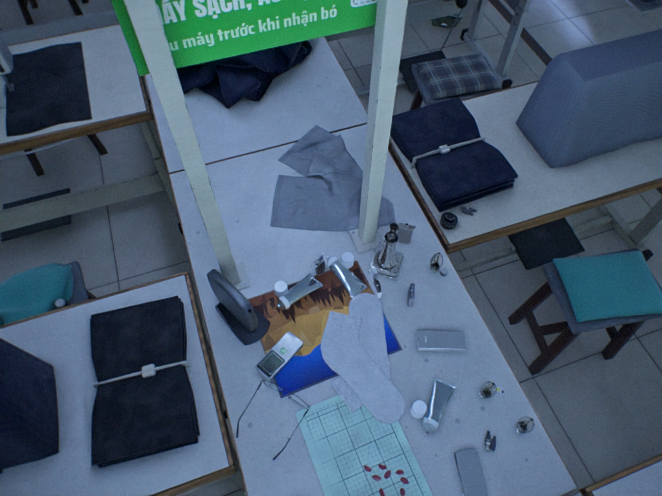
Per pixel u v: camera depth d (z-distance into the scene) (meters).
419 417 1.208
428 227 1.515
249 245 1.475
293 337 1.303
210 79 1.782
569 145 1.579
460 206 1.558
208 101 1.798
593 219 2.463
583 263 1.762
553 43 3.193
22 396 1.069
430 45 3.171
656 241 2.397
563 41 3.205
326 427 1.200
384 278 1.420
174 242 2.371
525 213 1.546
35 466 1.151
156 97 1.807
